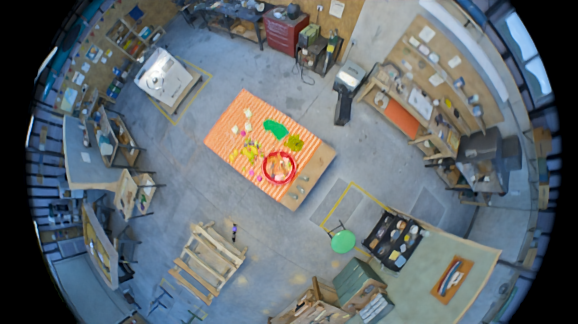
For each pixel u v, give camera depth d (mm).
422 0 552
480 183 1701
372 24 1595
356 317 1644
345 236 2131
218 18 2831
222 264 2393
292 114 2814
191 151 2764
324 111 2818
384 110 2587
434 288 996
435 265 1242
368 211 2651
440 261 1211
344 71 2290
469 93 1234
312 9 1909
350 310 1620
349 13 1640
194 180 2714
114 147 1870
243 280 2531
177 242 2593
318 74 2779
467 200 2621
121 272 2416
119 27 1507
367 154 2745
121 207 1829
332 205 2668
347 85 2394
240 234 2624
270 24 2176
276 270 2557
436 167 2489
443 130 1891
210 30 3057
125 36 1956
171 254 2561
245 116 1989
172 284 2475
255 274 2547
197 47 3011
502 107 802
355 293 1740
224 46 2989
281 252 2593
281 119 1982
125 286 2353
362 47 2123
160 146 2780
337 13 1751
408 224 1778
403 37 1387
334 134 2779
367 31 1767
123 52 2371
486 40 472
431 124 1899
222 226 2637
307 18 2059
